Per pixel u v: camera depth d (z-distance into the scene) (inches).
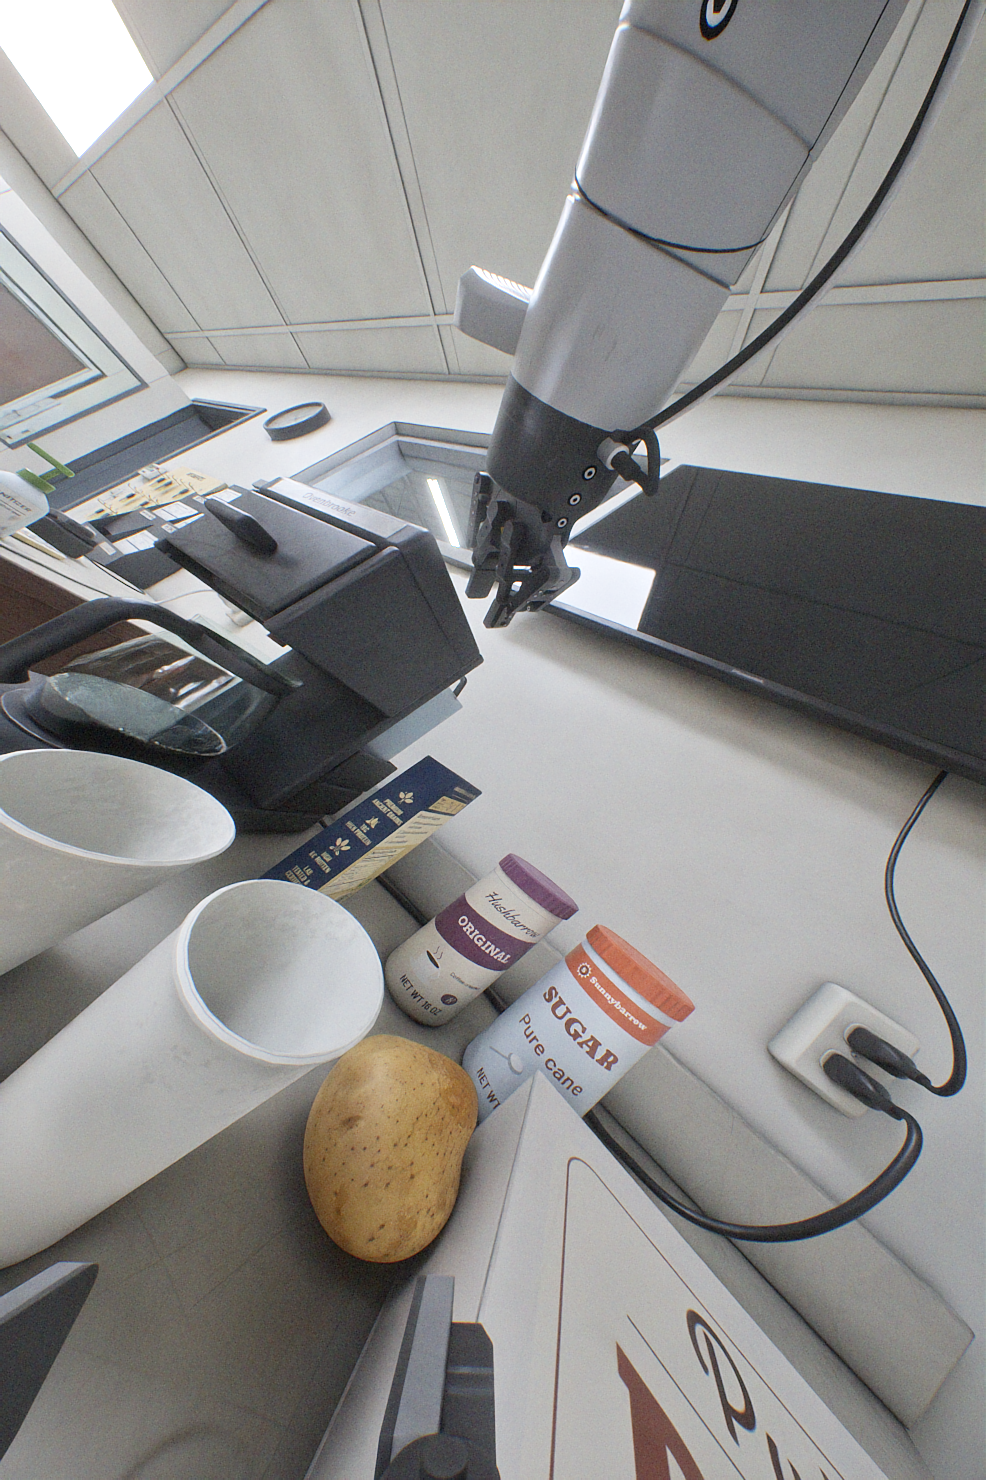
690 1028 14.37
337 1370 4.45
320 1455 3.81
